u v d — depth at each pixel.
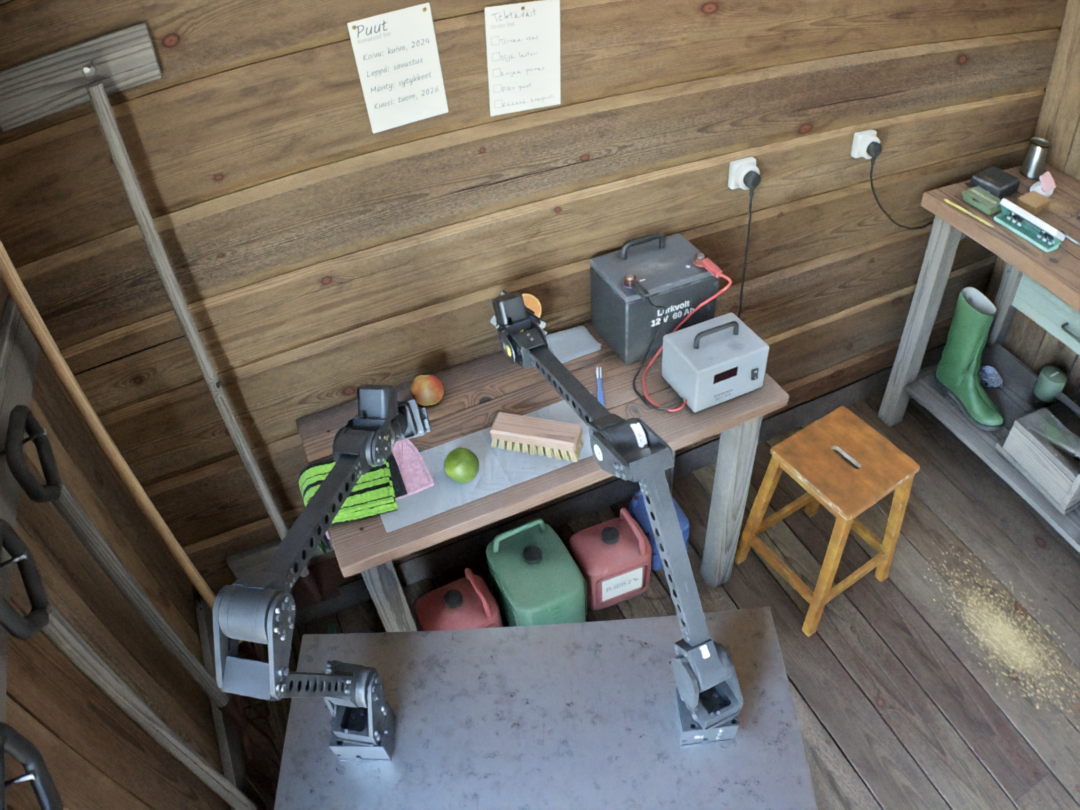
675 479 2.496
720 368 1.562
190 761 1.110
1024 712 1.776
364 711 1.257
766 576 2.192
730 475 1.834
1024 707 1.787
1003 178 2.003
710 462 2.526
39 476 1.099
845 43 1.674
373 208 1.474
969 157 2.131
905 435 2.555
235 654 0.904
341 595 2.168
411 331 1.698
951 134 2.026
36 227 1.201
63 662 0.949
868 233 2.139
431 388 1.665
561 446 1.523
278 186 1.367
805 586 1.999
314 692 1.027
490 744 1.279
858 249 2.174
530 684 1.360
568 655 1.399
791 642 2.025
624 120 1.580
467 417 1.671
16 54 1.015
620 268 1.710
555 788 1.213
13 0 0.979
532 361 1.490
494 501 1.491
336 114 1.325
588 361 1.780
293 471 1.804
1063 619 1.960
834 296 2.255
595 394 1.696
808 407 2.575
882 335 2.498
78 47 1.036
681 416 1.626
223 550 1.866
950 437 2.534
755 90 1.663
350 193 1.433
